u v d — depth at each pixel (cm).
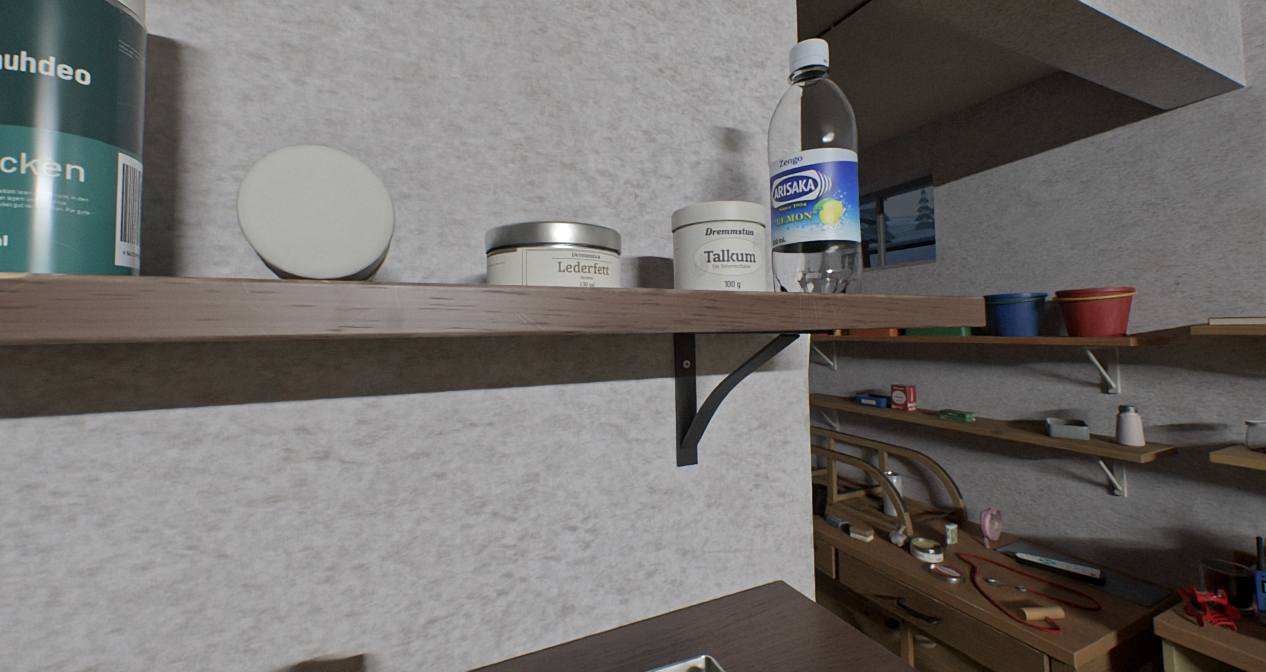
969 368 179.6
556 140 45.0
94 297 15.2
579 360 44.9
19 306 14.5
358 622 36.6
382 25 39.3
